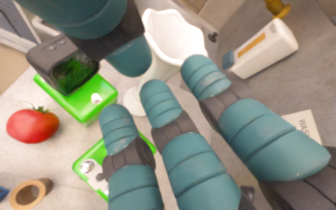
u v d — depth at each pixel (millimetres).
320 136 169
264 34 260
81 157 190
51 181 196
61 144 221
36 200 159
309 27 237
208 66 78
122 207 52
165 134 70
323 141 164
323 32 212
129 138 78
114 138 77
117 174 63
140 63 79
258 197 208
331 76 182
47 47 141
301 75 220
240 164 263
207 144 62
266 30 259
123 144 75
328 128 165
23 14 593
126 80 321
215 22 788
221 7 709
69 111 205
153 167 78
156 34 159
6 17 644
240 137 54
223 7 706
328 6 381
